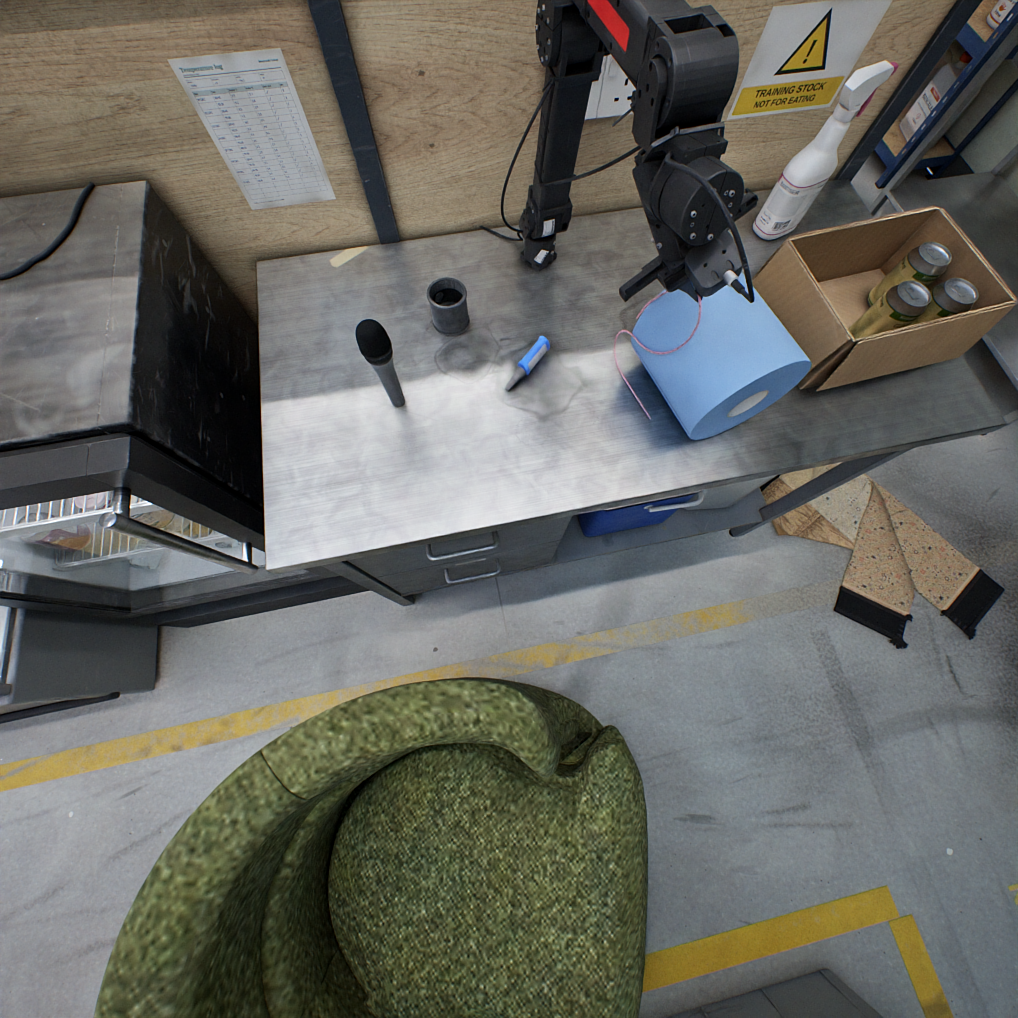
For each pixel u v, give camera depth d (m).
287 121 0.681
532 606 1.509
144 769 1.332
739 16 0.676
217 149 0.696
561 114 0.594
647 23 0.376
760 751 1.376
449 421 0.764
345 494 0.717
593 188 0.887
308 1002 0.796
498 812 0.928
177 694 1.401
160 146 0.677
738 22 0.683
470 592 1.521
